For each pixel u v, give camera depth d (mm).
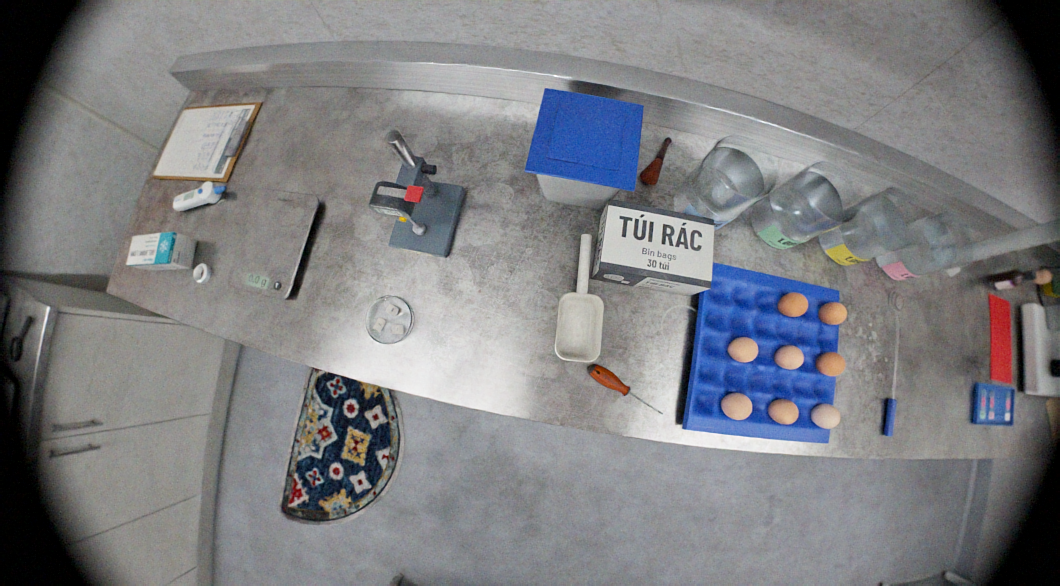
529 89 578
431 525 1268
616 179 443
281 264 534
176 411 1024
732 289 518
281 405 1363
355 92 626
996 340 509
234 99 636
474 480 1309
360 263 552
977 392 483
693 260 467
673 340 524
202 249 561
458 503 1289
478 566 1232
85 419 660
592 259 551
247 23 508
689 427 472
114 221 1034
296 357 520
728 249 554
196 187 590
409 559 1235
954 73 321
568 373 516
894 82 389
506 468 1319
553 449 1334
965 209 518
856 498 1250
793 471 1293
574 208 569
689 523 1261
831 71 423
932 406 489
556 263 550
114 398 767
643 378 513
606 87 536
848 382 505
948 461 1256
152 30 492
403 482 1304
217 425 1294
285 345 524
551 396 509
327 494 1282
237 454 1311
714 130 576
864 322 526
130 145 1029
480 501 1291
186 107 636
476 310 535
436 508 1283
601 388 511
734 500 1276
